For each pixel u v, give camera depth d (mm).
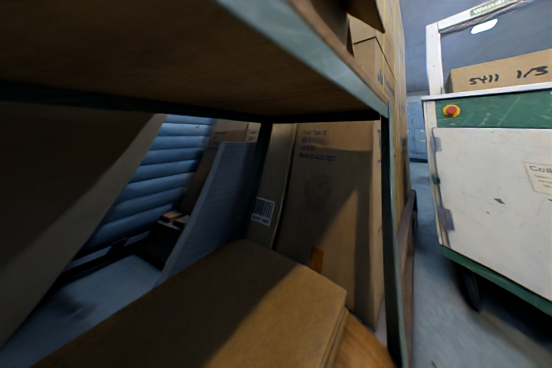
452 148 598
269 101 324
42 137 400
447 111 629
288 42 87
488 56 2850
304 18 100
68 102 314
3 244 389
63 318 626
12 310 402
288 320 260
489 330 523
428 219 1005
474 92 610
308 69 167
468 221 540
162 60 176
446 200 574
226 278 328
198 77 214
